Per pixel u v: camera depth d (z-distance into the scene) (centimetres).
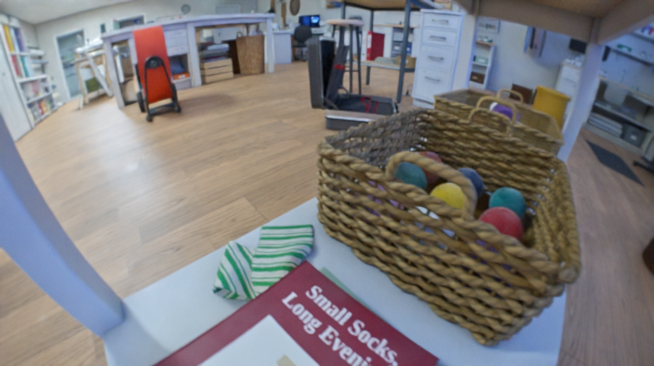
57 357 22.5
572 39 189.0
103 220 60.3
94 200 68.9
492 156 41.1
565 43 214.2
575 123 49.4
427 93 167.8
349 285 29.1
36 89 240.0
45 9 228.5
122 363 16.4
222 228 62.6
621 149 161.2
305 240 34.7
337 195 31.2
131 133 132.3
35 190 12.4
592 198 75.0
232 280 26.2
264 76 310.7
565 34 42.4
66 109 304.7
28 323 24.7
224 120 143.1
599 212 65.7
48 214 13.7
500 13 55.4
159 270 48.2
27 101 195.2
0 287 27.6
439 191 35.7
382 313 25.6
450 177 18.0
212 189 78.3
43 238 11.9
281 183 82.4
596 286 38.4
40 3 196.6
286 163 94.6
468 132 44.1
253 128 129.0
